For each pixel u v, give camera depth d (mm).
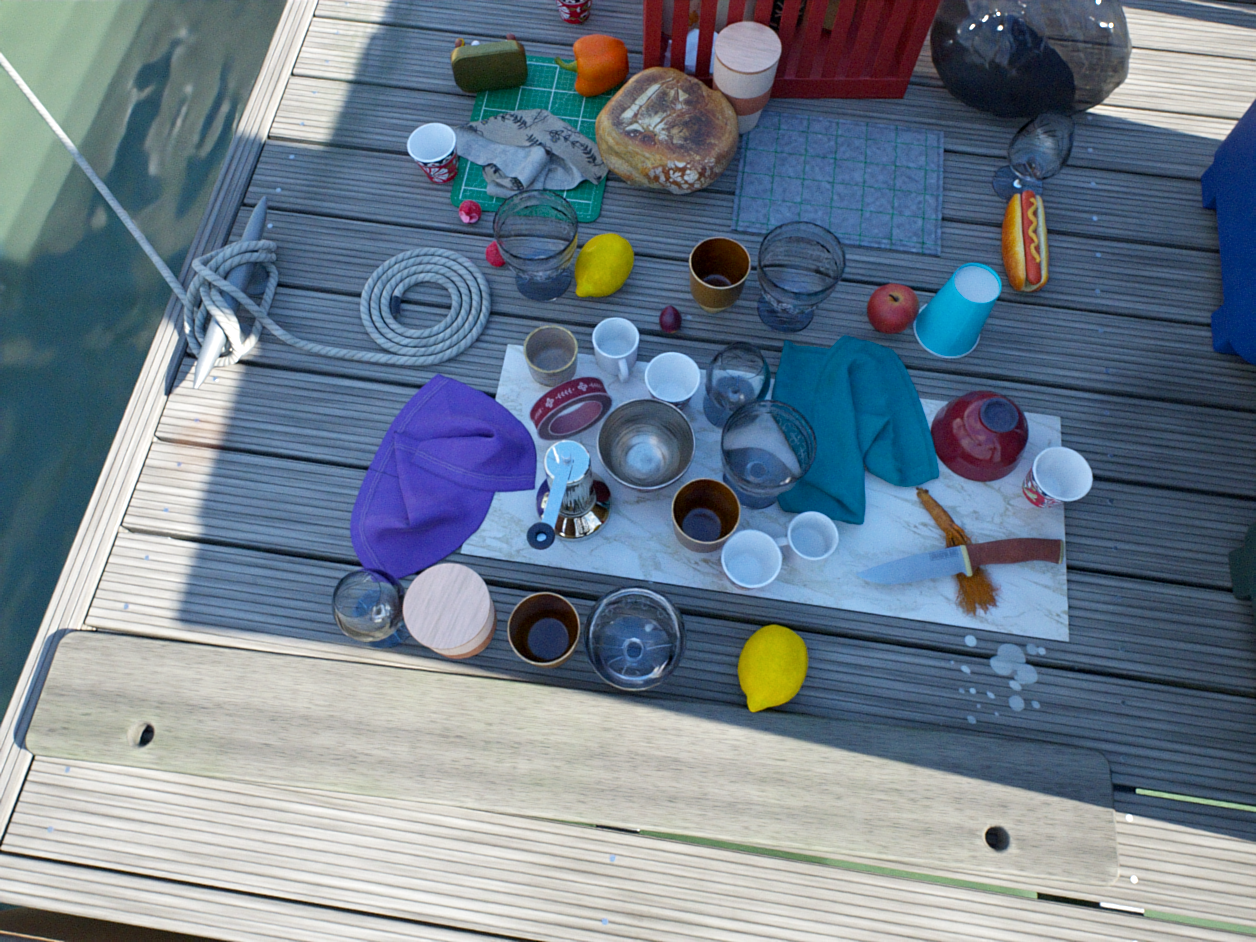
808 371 1178
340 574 1079
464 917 940
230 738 979
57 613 1061
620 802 954
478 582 936
